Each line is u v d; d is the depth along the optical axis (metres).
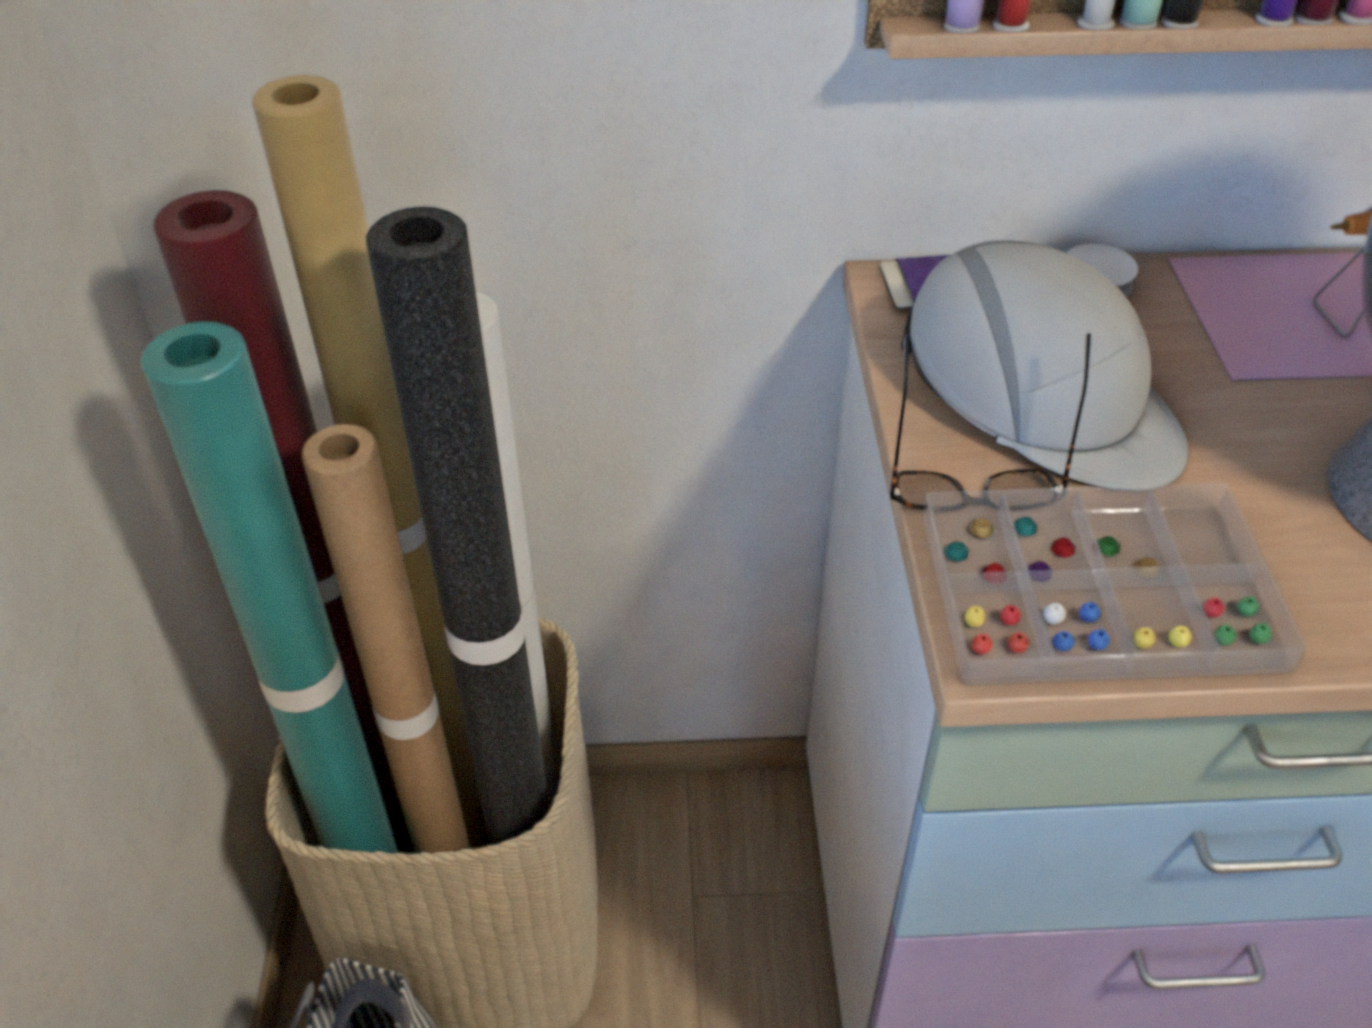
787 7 1.125
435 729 1.317
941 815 1.064
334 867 1.321
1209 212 1.291
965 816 1.066
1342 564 1.008
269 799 1.352
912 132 1.214
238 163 1.204
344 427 1.080
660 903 1.767
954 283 1.086
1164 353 1.193
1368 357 1.186
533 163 1.218
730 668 1.762
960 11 1.080
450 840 1.442
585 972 1.598
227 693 1.531
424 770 1.339
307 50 1.132
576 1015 1.626
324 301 1.057
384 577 1.138
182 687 1.386
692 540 1.584
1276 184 1.272
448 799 1.398
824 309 1.351
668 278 1.315
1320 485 1.070
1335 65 1.187
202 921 1.423
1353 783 1.059
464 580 1.129
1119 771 1.030
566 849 1.402
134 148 1.188
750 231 1.281
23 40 1.074
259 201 1.232
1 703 1.002
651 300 1.333
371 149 1.200
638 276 1.312
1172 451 1.089
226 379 0.980
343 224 1.015
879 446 1.135
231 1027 1.506
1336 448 1.090
